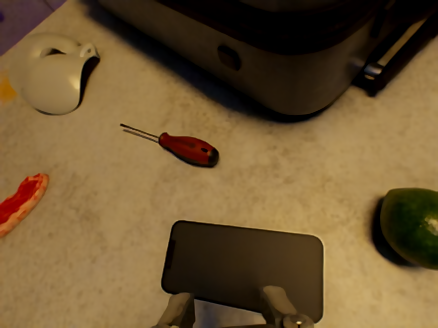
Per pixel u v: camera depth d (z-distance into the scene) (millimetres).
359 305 189
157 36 325
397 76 252
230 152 269
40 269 276
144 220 265
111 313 236
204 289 214
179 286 221
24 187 317
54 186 318
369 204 214
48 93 354
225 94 302
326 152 241
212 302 209
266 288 127
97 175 306
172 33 283
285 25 155
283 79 202
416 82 244
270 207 235
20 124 386
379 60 264
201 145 253
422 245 156
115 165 304
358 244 204
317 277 195
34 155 350
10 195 319
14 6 1175
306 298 192
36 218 305
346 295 193
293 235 210
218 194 254
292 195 234
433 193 166
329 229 214
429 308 177
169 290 222
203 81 319
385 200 190
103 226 276
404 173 216
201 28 227
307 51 169
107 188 294
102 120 341
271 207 235
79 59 364
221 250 222
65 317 247
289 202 232
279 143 258
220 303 207
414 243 159
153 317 225
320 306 188
